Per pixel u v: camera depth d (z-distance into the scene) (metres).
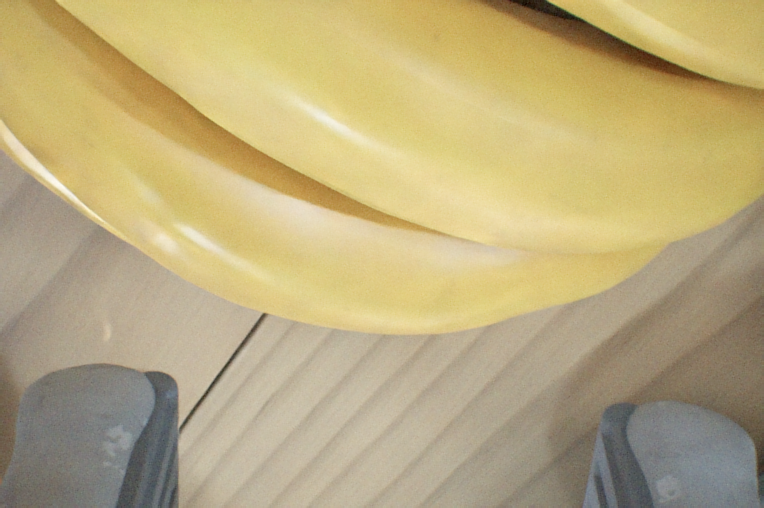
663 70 0.224
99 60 0.214
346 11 0.191
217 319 0.353
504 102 0.201
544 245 0.222
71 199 0.268
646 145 0.214
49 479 0.112
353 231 0.234
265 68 0.190
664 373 0.407
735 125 0.228
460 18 0.201
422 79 0.195
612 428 0.124
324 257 0.233
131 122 0.217
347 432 0.398
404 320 0.245
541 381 0.398
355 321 0.243
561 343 0.387
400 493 0.425
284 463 0.403
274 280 0.232
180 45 0.191
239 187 0.225
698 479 0.116
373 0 0.193
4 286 0.331
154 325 0.350
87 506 0.109
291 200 0.229
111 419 0.118
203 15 0.187
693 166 0.221
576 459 0.431
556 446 0.423
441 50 0.197
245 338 0.363
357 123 0.195
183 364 0.363
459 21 0.201
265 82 0.192
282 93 0.193
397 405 0.393
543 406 0.407
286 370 0.373
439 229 0.219
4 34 0.211
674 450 0.119
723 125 0.226
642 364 0.401
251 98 0.195
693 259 0.371
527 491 0.438
